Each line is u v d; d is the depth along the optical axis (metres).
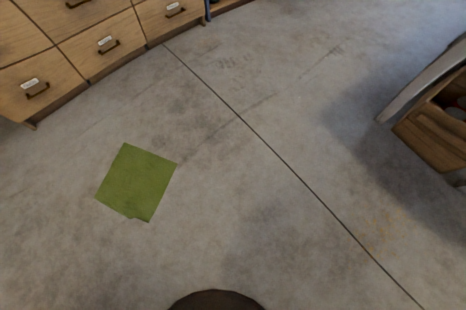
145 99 1.095
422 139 0.838
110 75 1.198
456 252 0.720
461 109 0.857
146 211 0.842
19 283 0.734
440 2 1.422
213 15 1.380
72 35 0.848
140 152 0.961
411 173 0.863
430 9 1.396
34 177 0.930
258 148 0.949
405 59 1.183
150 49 1.273
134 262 0.762
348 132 0.967
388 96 1.056
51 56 0.850
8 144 1.023
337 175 0.880
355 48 1.229
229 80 1.123
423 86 0.700
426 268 0.700
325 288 0.695
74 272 0.743
